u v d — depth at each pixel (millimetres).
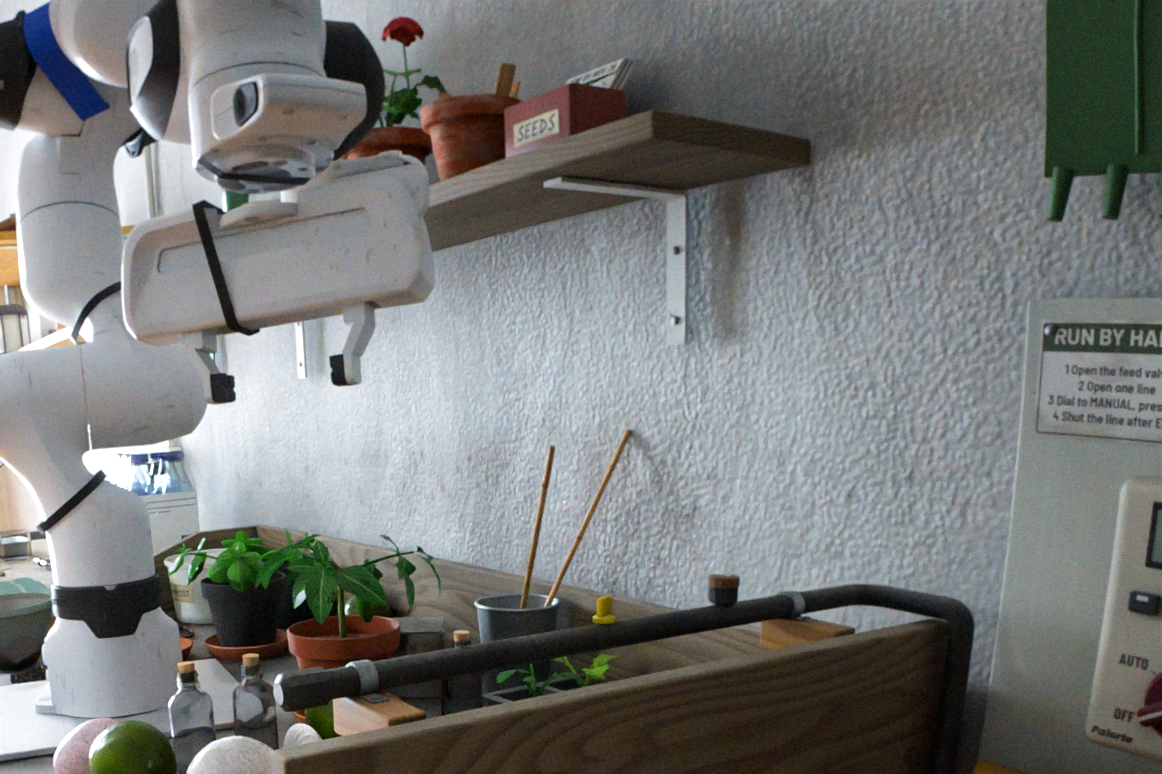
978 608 672
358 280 583
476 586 1168
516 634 996
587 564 1042
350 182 571
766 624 675
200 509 2051
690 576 918
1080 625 586
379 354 1320
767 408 799
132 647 1084
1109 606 510
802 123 696
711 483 871
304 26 562
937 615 644
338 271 586
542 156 723
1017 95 546
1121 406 530
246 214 584
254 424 1729
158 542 1811
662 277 862
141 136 984
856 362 714
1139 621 495
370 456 1398
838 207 691
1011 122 556
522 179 757
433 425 1241
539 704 517
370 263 578
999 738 654
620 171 729
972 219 602
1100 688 523
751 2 698
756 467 823
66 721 1087
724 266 800
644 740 552
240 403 1765
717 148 650
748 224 768
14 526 4046
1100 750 590
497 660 565
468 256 1103
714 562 889
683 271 821
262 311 609
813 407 759
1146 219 502
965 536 669
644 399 919
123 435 1028
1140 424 522
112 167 1011
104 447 1048
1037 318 563
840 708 621
